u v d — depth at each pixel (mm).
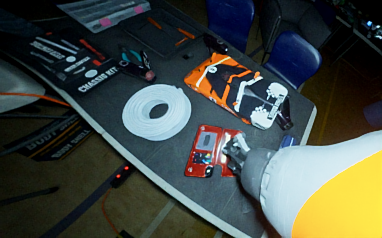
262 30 1366
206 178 316
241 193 327
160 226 663
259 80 403
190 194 288
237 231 286
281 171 106
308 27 1321
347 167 71
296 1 1311
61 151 599
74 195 578
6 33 290
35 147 547
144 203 687
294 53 829
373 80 2632
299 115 518
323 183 73
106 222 580
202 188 303
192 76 346
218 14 887
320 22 1237
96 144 721
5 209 500
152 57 416
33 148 544
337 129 1537
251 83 388
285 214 83
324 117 1552
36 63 239
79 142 673
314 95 1678
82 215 557
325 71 2056
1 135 585
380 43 1673
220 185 319
